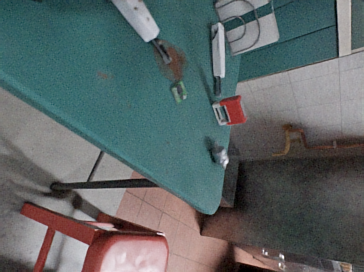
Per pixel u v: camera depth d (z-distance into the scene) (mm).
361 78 956
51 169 845
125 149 259
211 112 466
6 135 738
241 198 1688
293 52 929
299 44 893
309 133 1349
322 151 1468
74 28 220
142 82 296
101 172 1027
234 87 607
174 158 338
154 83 317
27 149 785
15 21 177
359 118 1148
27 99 188
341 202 1328
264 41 566
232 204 1555
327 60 930
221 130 501
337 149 1409
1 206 707
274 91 1143
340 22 781
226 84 558
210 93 472
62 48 208
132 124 273
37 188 799
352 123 1189
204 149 423
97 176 1007
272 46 931
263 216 1525
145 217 1232
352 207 1285
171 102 347
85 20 232
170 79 350
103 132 236
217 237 1616
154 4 337
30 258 758
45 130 842
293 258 1704
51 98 194
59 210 854
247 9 526
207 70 472
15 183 745
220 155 430
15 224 733
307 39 868
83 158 960
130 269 571
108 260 517
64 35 211
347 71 946
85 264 509
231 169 1728
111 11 263
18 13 180
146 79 303
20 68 177
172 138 340
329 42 856
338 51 875
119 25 272
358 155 1405
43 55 193
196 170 390
